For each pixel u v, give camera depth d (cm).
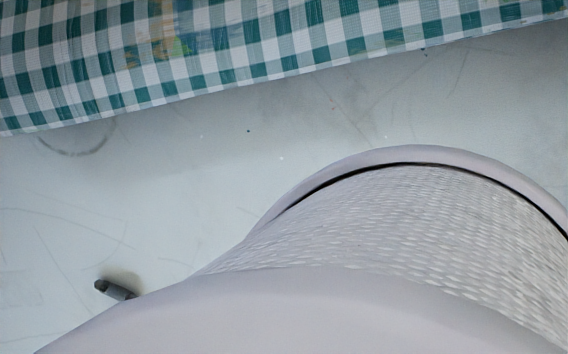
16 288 74.1
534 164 52.0
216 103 59.5
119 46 57.1
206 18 53.8
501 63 50.7
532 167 52.1
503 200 16.5
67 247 70.0
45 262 71.6
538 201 17.9
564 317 10.8
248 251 11.1
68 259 70.4
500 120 51.9
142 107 58.5
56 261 71.0
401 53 52.9
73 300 71.8
